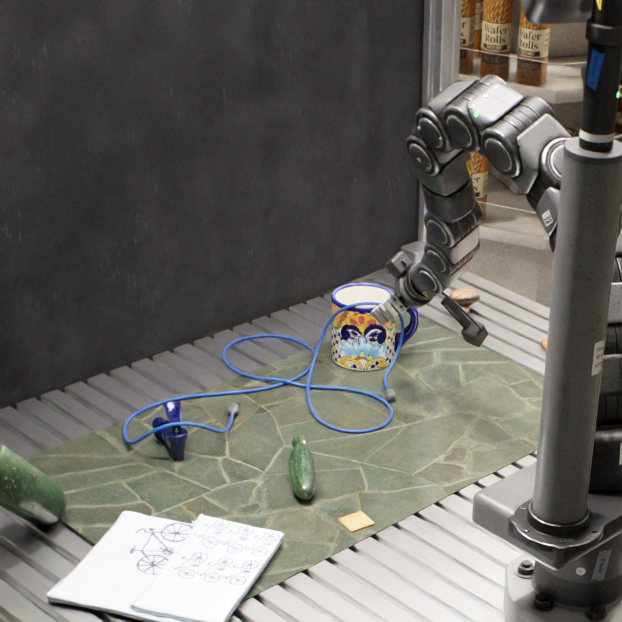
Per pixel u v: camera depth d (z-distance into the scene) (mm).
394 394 1958
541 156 1398
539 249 3942
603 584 1513
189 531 1667
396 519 1729
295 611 1571
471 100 1428
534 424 1938
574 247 1218
